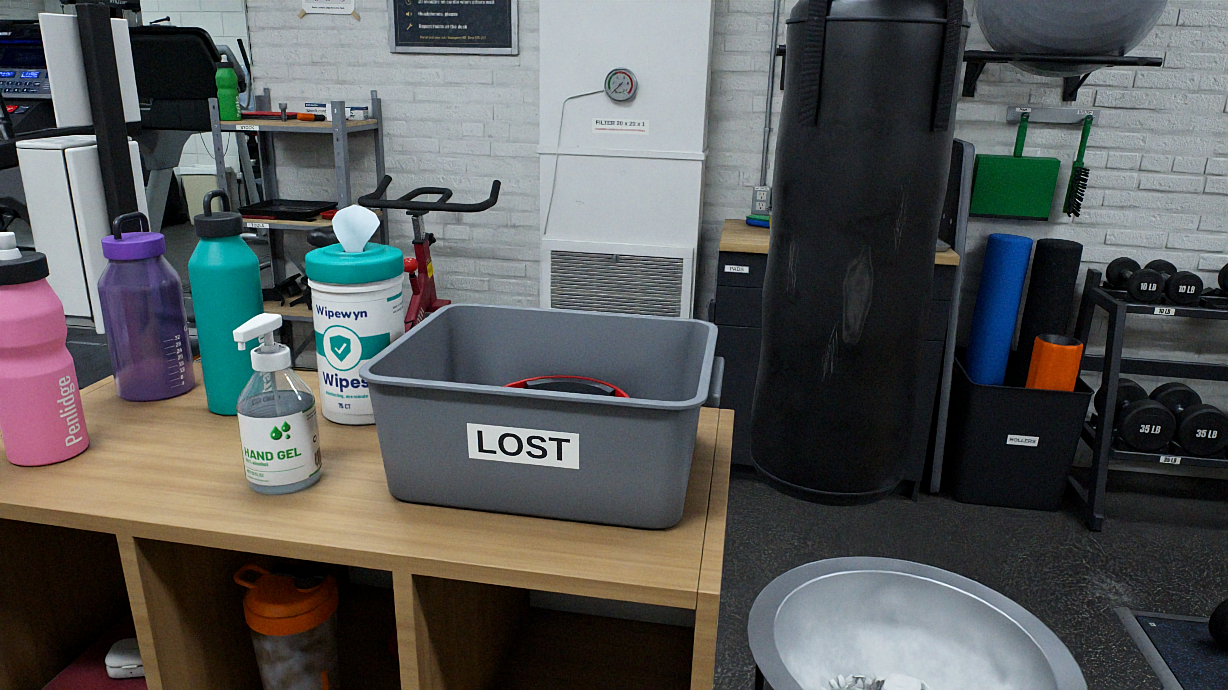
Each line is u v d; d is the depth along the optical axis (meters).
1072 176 2.836
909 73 1.495
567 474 0.722
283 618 0.823
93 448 0.855
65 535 0.976
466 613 0.851
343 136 2.937
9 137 2.562
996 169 2.851
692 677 0.676
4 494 0.759
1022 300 3.047
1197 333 2.974
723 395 2.887
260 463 0.761
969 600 0.940
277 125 2.961
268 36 3.210
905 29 1.467
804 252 1.656
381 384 0.719
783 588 0.943
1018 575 2.490
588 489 0.725
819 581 0.965
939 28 1.481
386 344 0.913
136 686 0.935
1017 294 2.893
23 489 0.769
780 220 1.708
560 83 2.843
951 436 3.010
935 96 1.530
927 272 1.663
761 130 3.014
